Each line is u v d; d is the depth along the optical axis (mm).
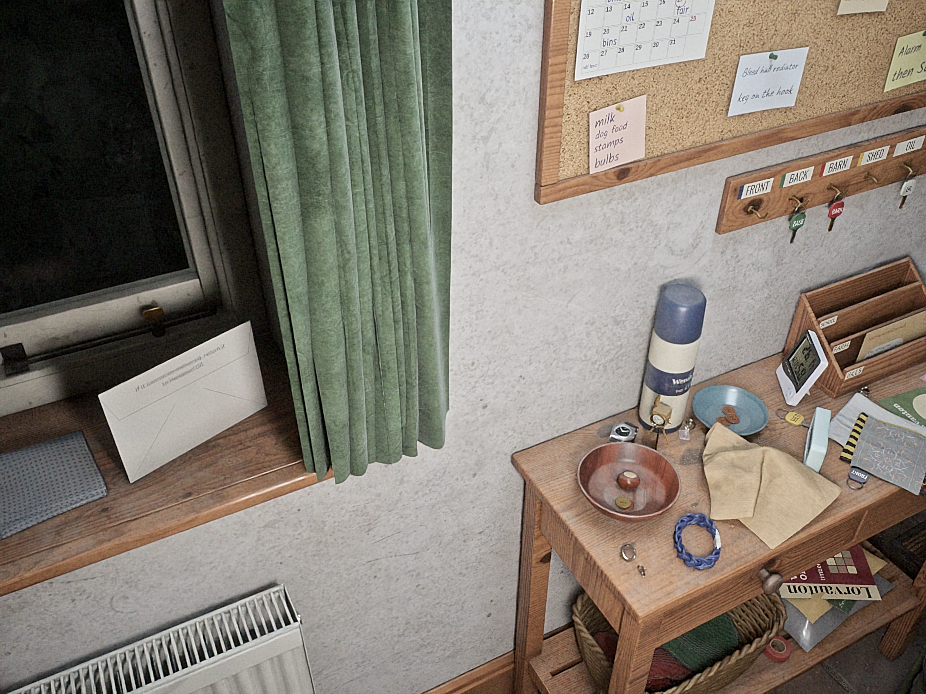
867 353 1480
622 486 1292
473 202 1058
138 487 1123
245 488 1121
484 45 941
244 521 1183
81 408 1255
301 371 970
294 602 1338
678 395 1357
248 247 1300
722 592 1246
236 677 1190
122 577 1133
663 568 1189
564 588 1730
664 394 1357
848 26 1181
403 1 768
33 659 1140
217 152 1192
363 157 854
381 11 780
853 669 1927
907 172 1444
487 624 1664
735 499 1247
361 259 918
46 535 1057
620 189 1166
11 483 1115
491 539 1502
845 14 1165
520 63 976
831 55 1198
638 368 1422
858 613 1775
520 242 1133
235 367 1177
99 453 1177
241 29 739
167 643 1182
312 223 867
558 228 1152
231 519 1169
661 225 1248
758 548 1216
